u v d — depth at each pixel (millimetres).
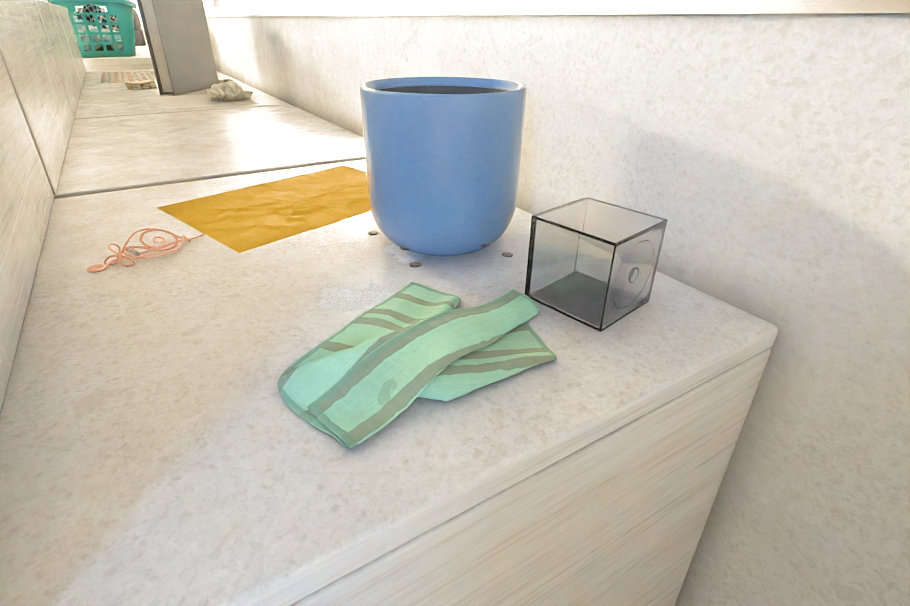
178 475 266
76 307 417
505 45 637
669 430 372
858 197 359
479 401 321
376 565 249
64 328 389
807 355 416
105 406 312
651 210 511
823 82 360
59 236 552
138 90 1669
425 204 457
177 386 330
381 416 296
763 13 377
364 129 473
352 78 1074
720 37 413
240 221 599
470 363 338
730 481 510
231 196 683
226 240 547
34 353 360
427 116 419
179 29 1567
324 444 286
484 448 286
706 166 450
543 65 589
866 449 395
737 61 406
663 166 487
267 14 1477
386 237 561
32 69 778
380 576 253
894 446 379
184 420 302
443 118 419
